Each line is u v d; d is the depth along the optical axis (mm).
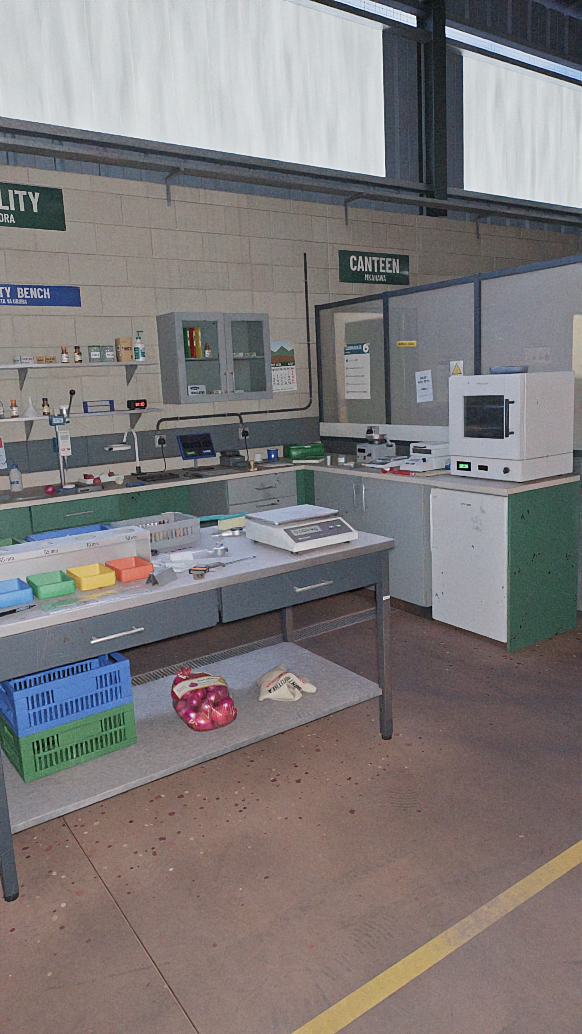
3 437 4531
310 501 5149
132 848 2341
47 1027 1696
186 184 5161
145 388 5032
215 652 4025
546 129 7297
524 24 6908
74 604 2156
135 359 4826
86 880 2199
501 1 6698
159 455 5153
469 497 3902
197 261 5140
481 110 6721
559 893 2046
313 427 5907
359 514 4695
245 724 2681
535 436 3757
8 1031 1690
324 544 2683
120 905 2085
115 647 2209
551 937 1889
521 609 3820
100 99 4746
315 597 2639
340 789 2619
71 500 4203
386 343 5122
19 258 4457
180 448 5042
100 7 4662
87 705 2504
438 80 6143
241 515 3200
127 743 2538
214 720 2616
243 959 1867
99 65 4703
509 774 2662
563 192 7565
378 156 6098
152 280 4965
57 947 1939
